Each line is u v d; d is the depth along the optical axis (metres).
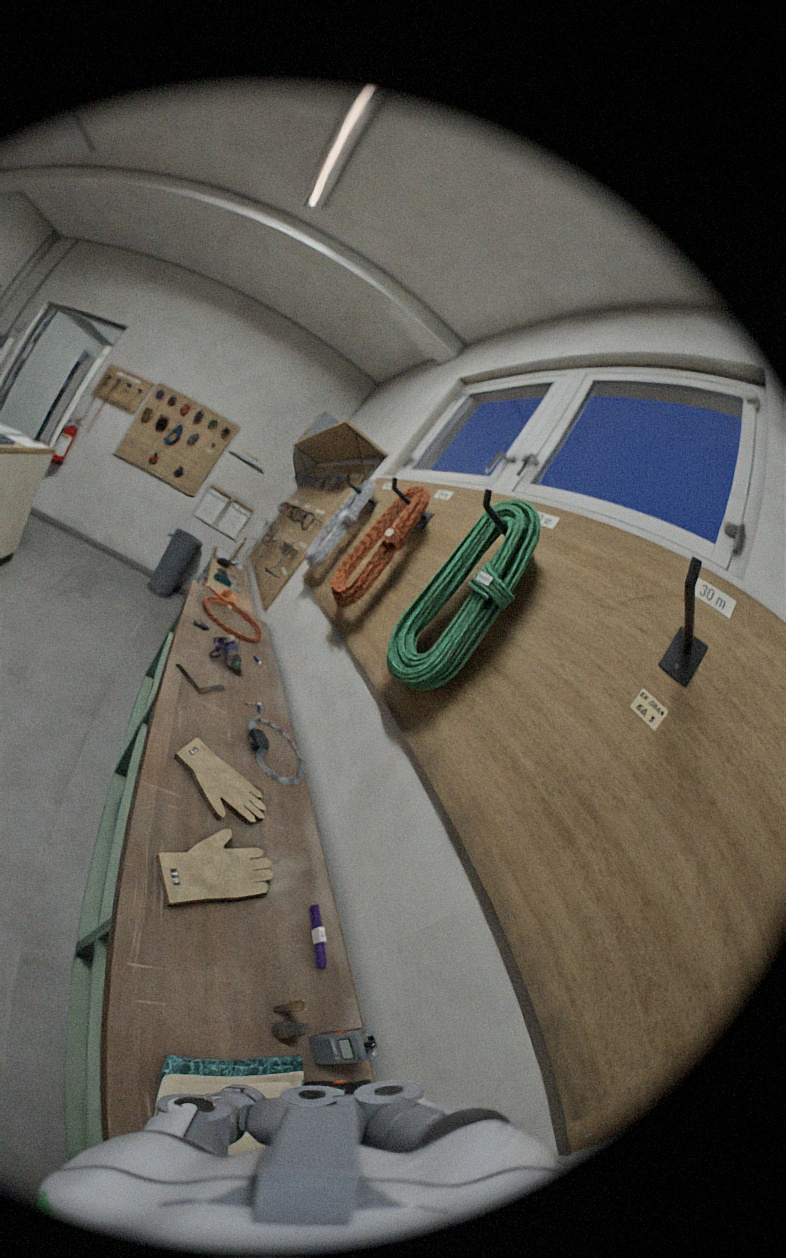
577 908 0.242
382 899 0.552
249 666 1.290
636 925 0.148
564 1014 0.147
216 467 2.806
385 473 1.470
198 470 2.769
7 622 1.588
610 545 0.387
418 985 0.373
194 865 0.508
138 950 0.346
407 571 0.960
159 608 2.900
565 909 0.256
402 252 0.720
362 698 0.926
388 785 0.702
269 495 3.001
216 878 0.510
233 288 1.792
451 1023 0.276
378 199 0.395
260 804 0.725
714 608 0.176
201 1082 0.196
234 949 0.424
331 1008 0.388
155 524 3.029
